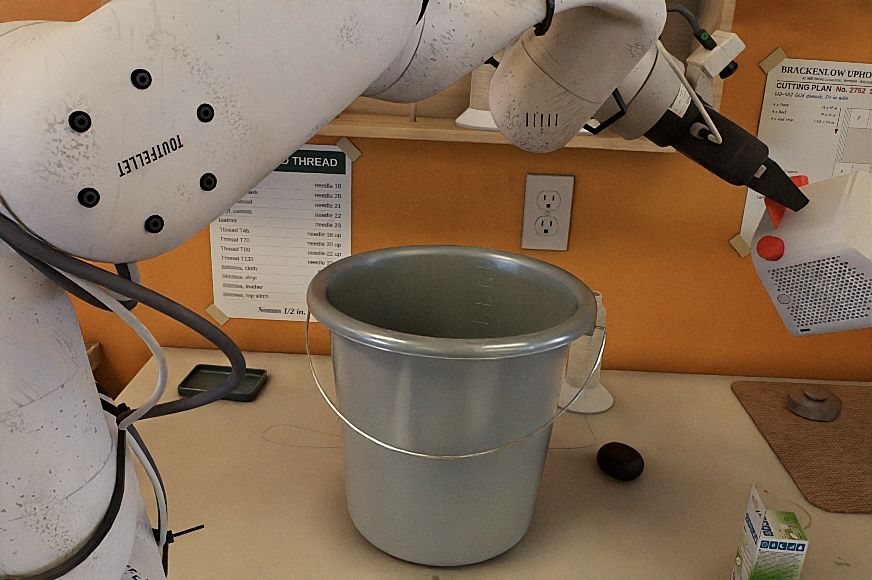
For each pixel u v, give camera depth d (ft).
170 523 2.756
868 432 3.552
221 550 2.636
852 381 4.082
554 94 1.739
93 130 0.809
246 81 0.912
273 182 3.815
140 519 1.610
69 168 0.807
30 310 1.050
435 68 1.409
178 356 4.020
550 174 3.768
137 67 0.830
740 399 3.815
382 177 3.798
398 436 2.383
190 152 0.885
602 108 2.028
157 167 0.862
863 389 3.970
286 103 0.962
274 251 3.937
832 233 2.009
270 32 0.919
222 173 0.929
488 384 2.283
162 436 3.294
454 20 1.387
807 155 3.698
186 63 0.861
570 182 3.763
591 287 3.963
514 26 1.436
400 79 1.391
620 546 2.749
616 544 2.759
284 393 3.702
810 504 3.026
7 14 3.575
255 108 0.931
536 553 2.697
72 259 0.881
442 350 2.155
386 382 2.322
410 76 1.395
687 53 3.522
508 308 2.966
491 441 2.380
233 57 0.894
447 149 3.743
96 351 4.098
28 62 0.802
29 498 1.069
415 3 1.080
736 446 3.419
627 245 3.882
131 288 0.915
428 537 2.519
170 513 2.809
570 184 3.766
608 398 3.718
